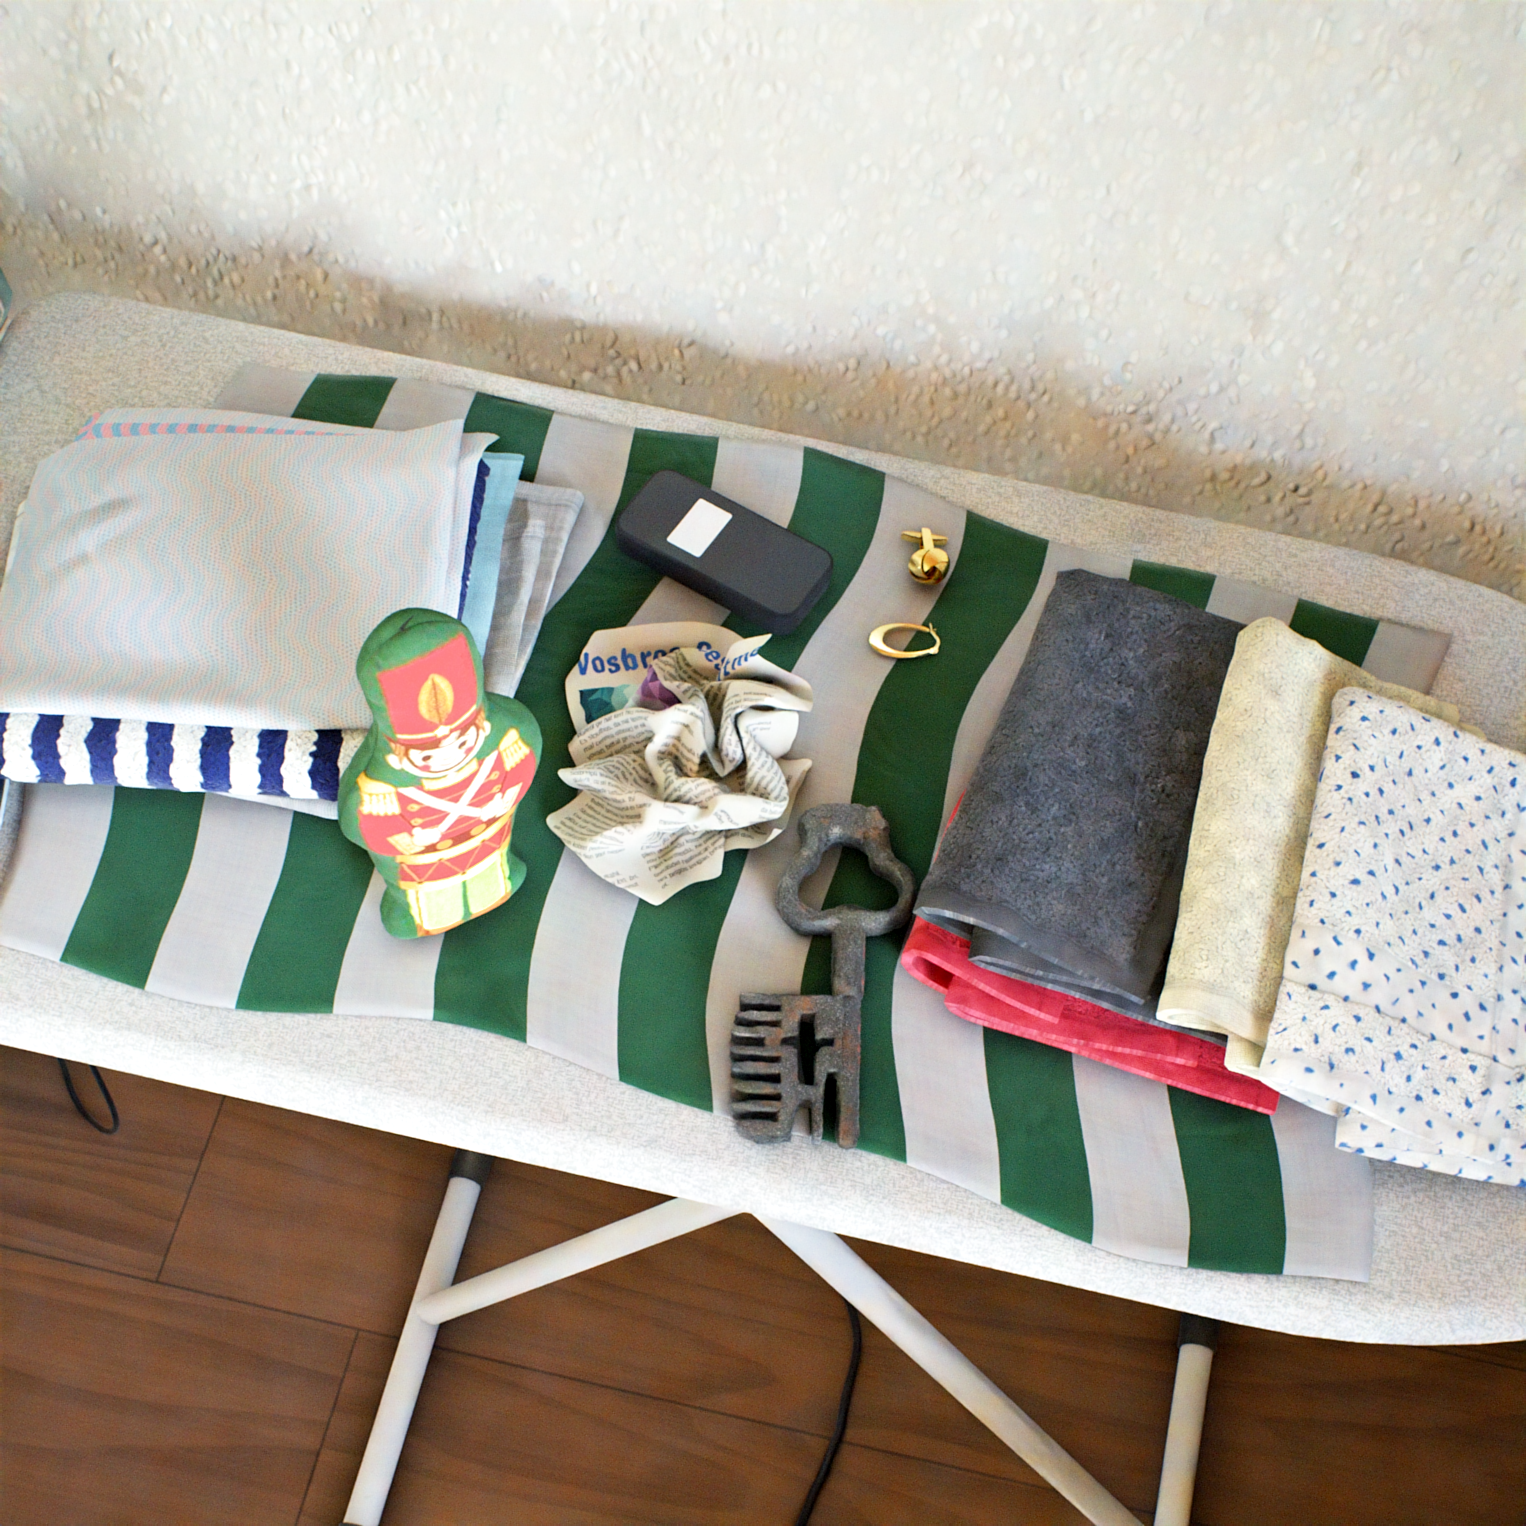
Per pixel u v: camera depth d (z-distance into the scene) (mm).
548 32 915
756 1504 1667
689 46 906
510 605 930
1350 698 872
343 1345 1708
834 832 883
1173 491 1065
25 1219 1742
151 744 873
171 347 998
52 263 1100
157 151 1020
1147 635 901
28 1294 1715
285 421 969
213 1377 1692
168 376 990
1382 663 947
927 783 912
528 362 1086
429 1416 1686
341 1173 1770
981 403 1043
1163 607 903
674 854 887
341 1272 1733
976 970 853
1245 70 859
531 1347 1713
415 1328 1690
